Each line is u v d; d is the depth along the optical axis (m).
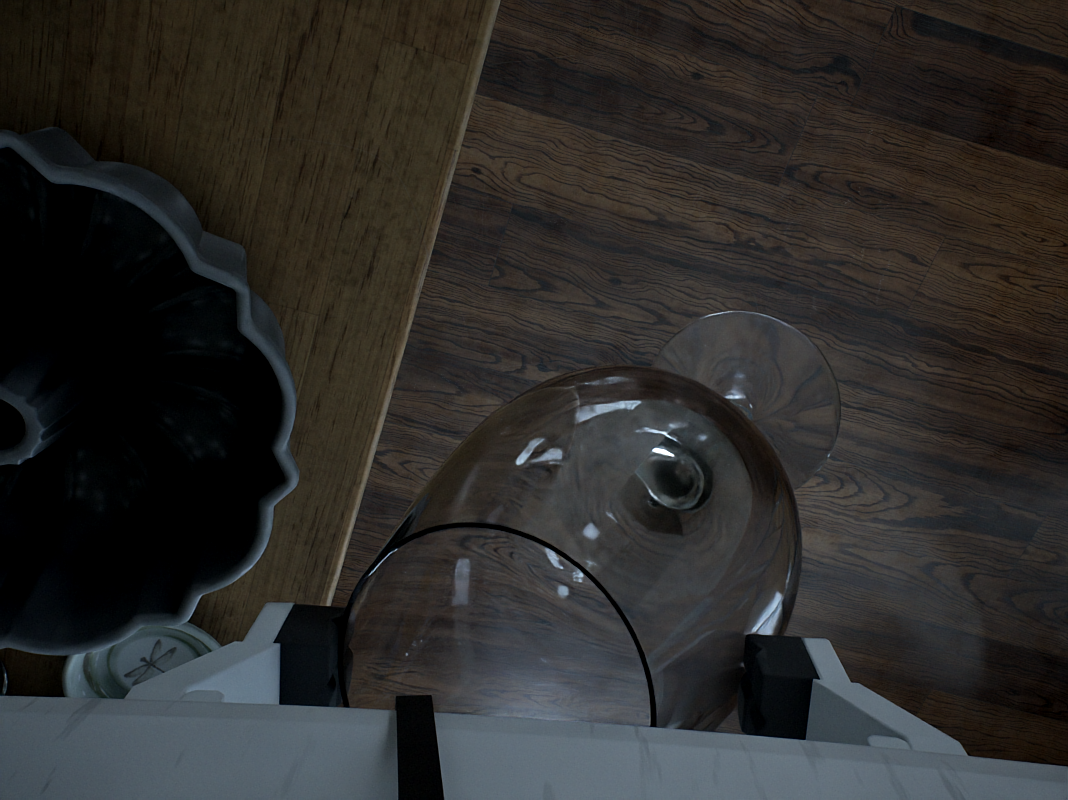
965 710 1.972
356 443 0.619
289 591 0.662
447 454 1.672
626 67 1.427
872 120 1.480
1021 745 2.015
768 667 0.184
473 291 1.553
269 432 0.567
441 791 0.121
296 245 0.564
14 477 0.602
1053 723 1.994
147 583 0.565
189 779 0.132
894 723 0.168
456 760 0.138
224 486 0.595
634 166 1.486
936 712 1.971
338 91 0.530
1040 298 1.616
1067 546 1.822
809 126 1.478
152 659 0.666
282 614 0.191
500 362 1.607
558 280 1.554
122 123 0.532
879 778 0.141
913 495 1.760
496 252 1.529
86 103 0.527
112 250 0.551
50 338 0.516
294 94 0.530
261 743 0.139
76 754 0.136
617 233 1.528
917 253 1.571
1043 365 1.667
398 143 0.543
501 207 1.500
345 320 0.584
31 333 0.513
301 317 0.582
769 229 1.540
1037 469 1.751
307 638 0.183
